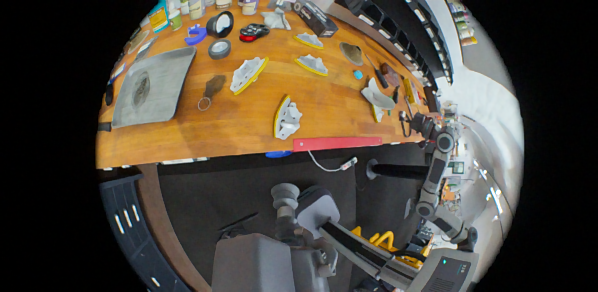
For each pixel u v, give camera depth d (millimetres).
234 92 234
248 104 258
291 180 1166
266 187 1061
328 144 346
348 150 1489
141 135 118
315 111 334
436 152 272
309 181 1249
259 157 1046
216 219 835
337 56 382
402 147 2207
